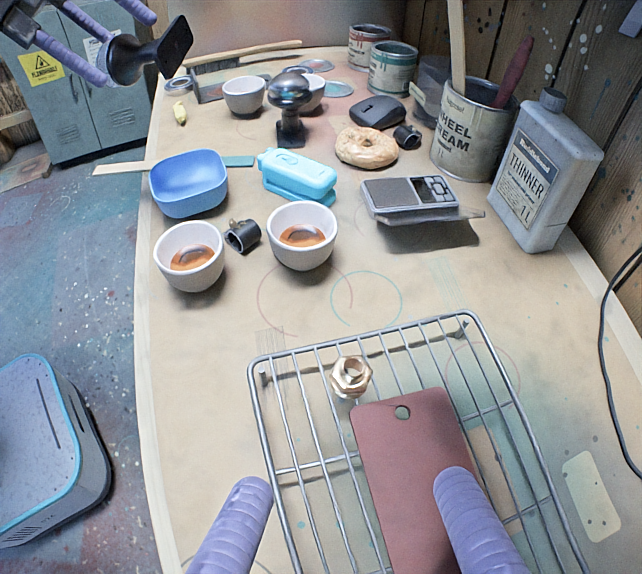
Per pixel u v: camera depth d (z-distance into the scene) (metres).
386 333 0.357
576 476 0.302
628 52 0.340
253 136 0.600
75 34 1.351
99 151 1.982
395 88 0.678
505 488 0.302
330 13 0.788
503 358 0.382
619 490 0.288
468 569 0.081
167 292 0.419
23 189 1.871
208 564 0.084
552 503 0.288
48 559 0.841
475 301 0.423
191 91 0.706
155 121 0.639
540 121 0.378
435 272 0.446
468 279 0.441
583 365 0.375
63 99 1.582
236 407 0.347
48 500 0.741
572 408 0.346
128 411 1.174
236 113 0.639
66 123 1.698
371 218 0.494
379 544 0.277
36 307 1.390
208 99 0.674
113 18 1.363
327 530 0.284
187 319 0.400
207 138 0.598
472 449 0.291
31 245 1.599
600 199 0.455
